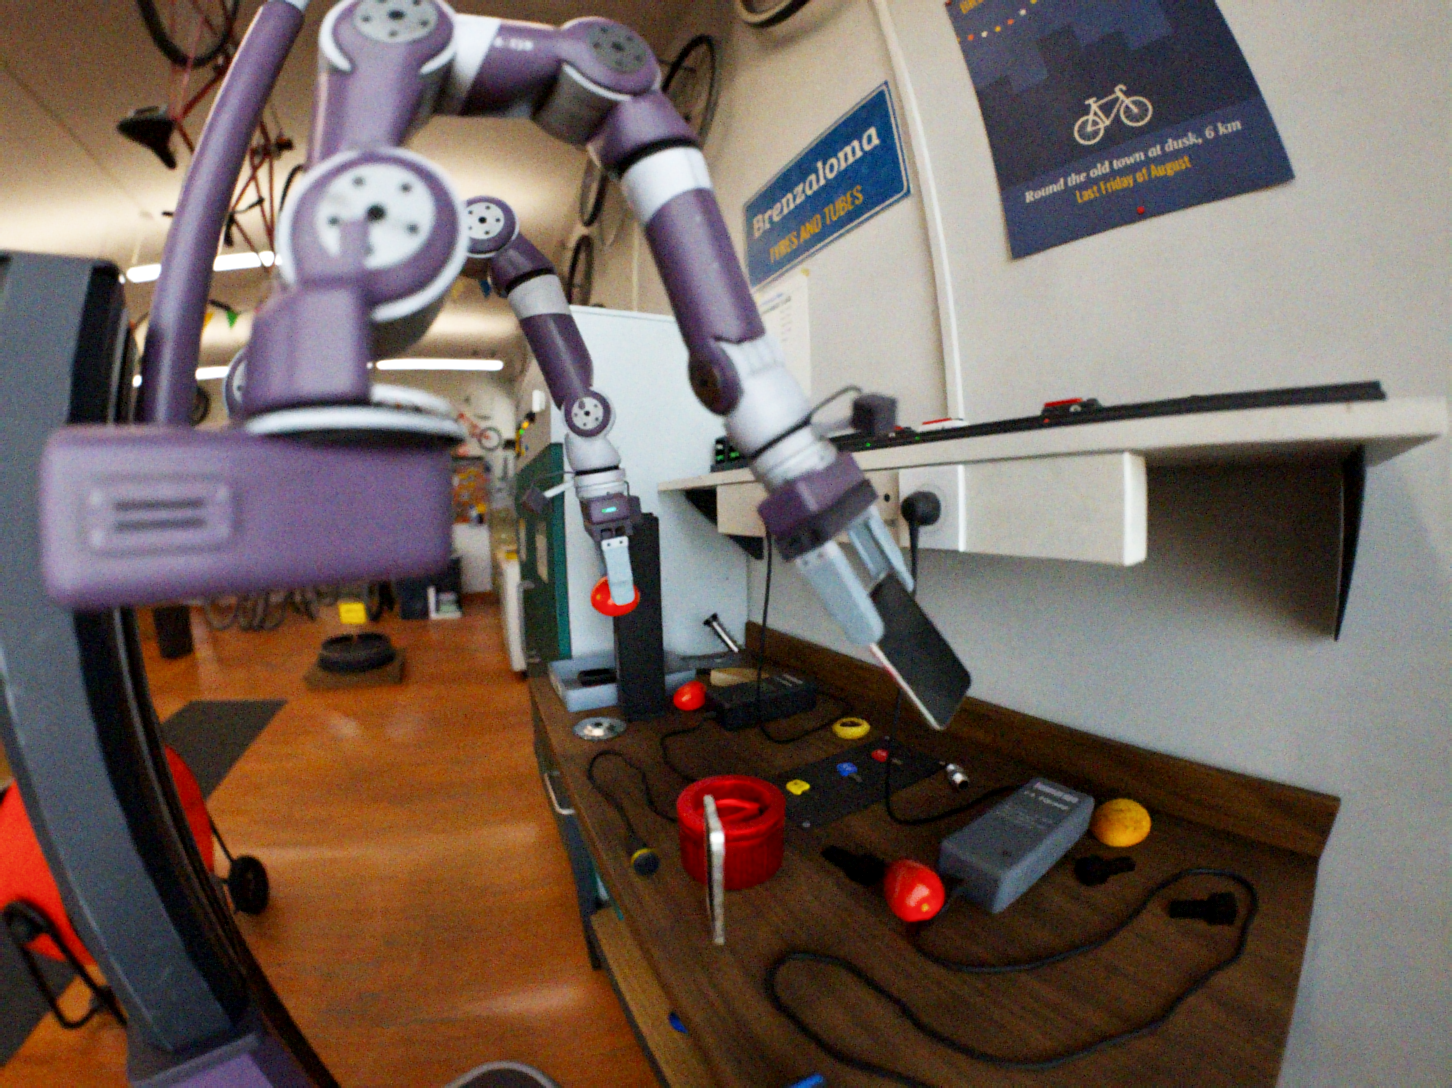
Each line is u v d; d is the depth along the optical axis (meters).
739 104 1.257
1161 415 0.299
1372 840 0.179
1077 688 0.563
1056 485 0.370
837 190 0.930
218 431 0.160
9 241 1.134
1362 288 0.205
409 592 5.474
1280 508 0.327
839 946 0.339
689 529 1.260
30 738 0.104
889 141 0.779
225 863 1.096
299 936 0.923
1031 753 0.592
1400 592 0.199
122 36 0.646
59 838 0.104
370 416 0.191
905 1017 0.251
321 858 1.325
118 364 0.181
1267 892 0.220
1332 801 0.221
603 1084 0.695
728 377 0.366
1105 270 0.489
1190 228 0.371
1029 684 0.633
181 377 0.240
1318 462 0.280
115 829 0.136
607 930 1.021
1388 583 0.211
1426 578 0.175
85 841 0.117
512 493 8.100
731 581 1.316
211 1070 0.118
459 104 0.253
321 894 1.141
